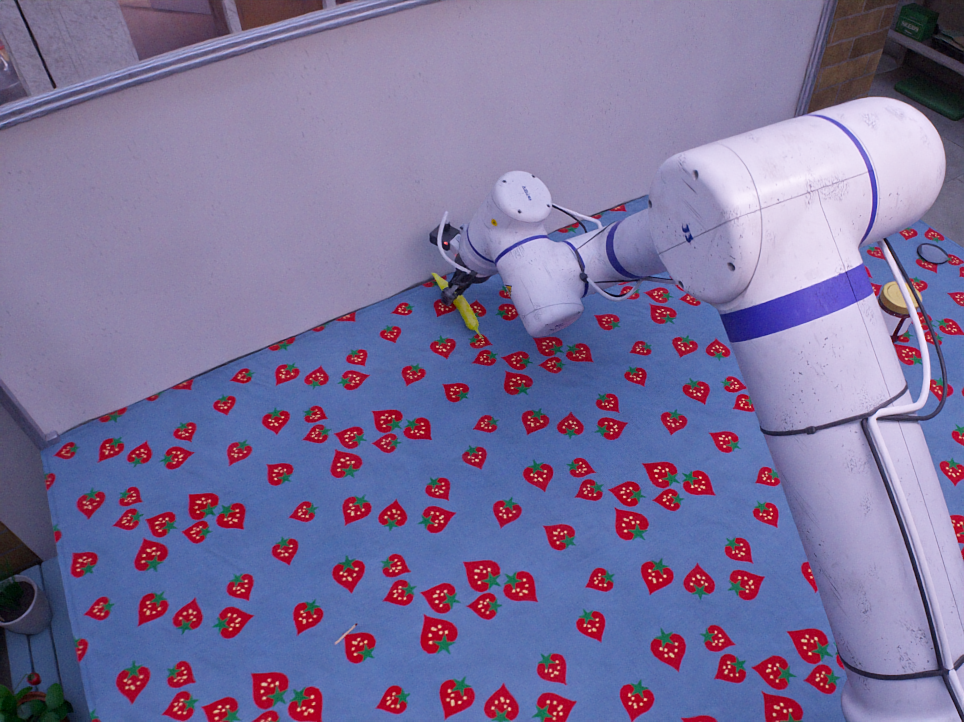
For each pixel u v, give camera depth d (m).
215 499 1.161
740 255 0.550
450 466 1.193
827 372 0.560
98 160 0.997
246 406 1.293
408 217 1.377
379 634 1.003
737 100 1.646
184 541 1.110
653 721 0.910
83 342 1.170
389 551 1.091
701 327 1.390
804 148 0.567
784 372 0.578
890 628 0.570
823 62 2.019
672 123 1.585
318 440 1.237
